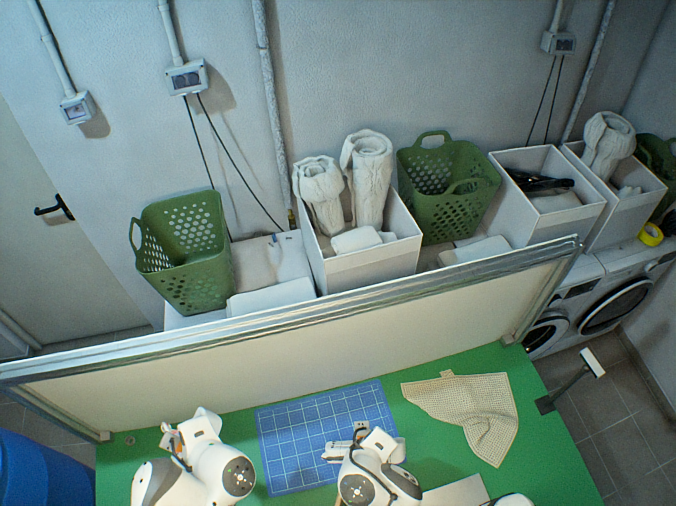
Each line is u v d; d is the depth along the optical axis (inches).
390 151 47.49
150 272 50.03
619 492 61.87
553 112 67.70
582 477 41.21
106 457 44.92
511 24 52.64
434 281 35.80
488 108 64.02
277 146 58.48
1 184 54.26
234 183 63.46
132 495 21.17
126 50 43.15
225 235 51.47
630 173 59.87
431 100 60.44
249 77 50.76
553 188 51.57
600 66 61.41
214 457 24.46
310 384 48.91
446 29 51.64
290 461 45.28
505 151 58.98
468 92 60.72
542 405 47.78
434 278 36.23
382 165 47.84
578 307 65.70
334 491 42.83
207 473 23.88
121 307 85.46
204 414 30.92
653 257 60.05
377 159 46.92
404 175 56.91
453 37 52.80
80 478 54.36
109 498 41.31
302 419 48.88
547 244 38.24
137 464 44.60
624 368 79.53
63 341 89.72
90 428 43.83
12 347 79.93
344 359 45.74
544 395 49.13
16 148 50.93
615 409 73.42
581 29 54.96
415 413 48.92
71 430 40.75
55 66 40.38
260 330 33.39
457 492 41.52
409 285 35.98
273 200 68.28
